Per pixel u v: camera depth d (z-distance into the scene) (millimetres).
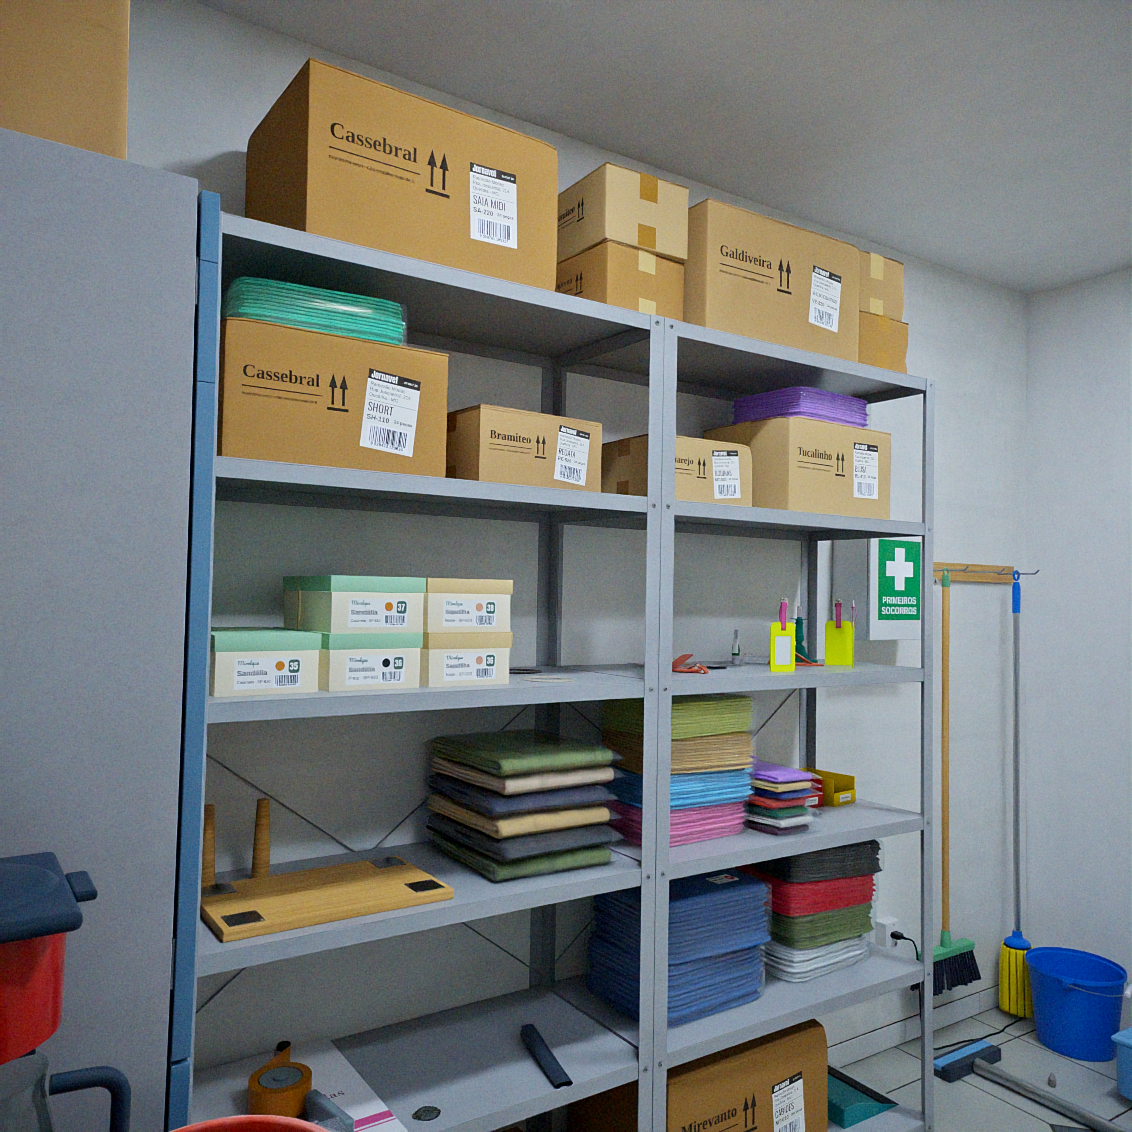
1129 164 2444
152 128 1791
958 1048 2886
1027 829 3404
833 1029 2816
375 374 1661
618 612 2392
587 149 2362
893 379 2371
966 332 3259
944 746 3007
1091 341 3278
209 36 1854
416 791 2070
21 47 895
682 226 2055
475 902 1680
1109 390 3222
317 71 1567
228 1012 1841
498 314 1942
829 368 2237
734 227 2110
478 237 1738
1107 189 2590
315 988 1938
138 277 893
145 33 1789
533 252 1809
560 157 2315
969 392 3264
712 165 2471
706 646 2560
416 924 1616
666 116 2225
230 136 1872
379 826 2021
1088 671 3245
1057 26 1869
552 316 1949
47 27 907
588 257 2001
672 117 2229
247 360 1537
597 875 1847
